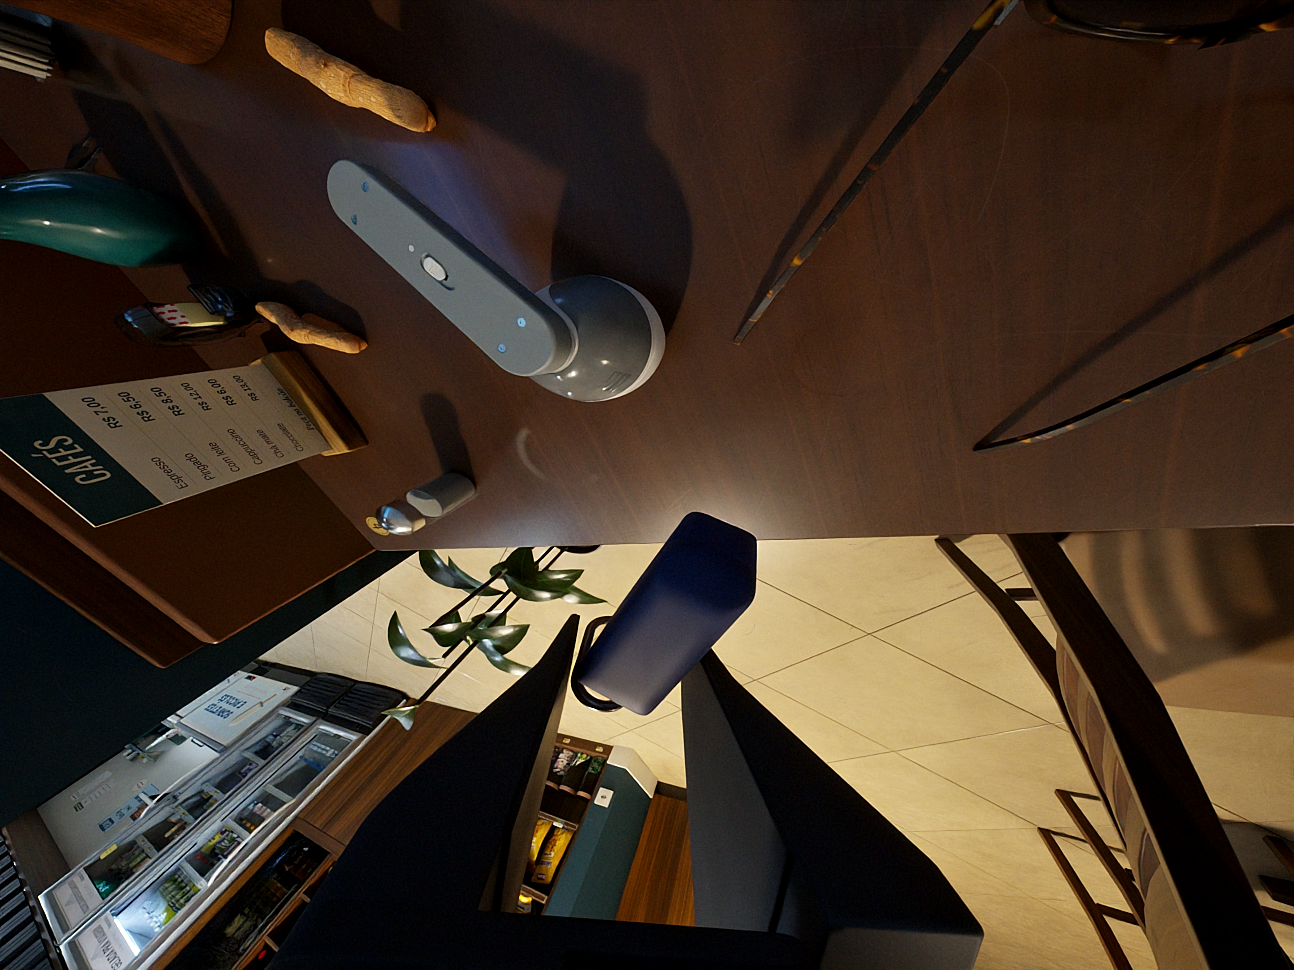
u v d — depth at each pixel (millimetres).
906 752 1518
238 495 669
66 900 2544
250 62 225
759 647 1475
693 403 247
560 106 187
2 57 256
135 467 271
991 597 787
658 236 202
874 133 156
